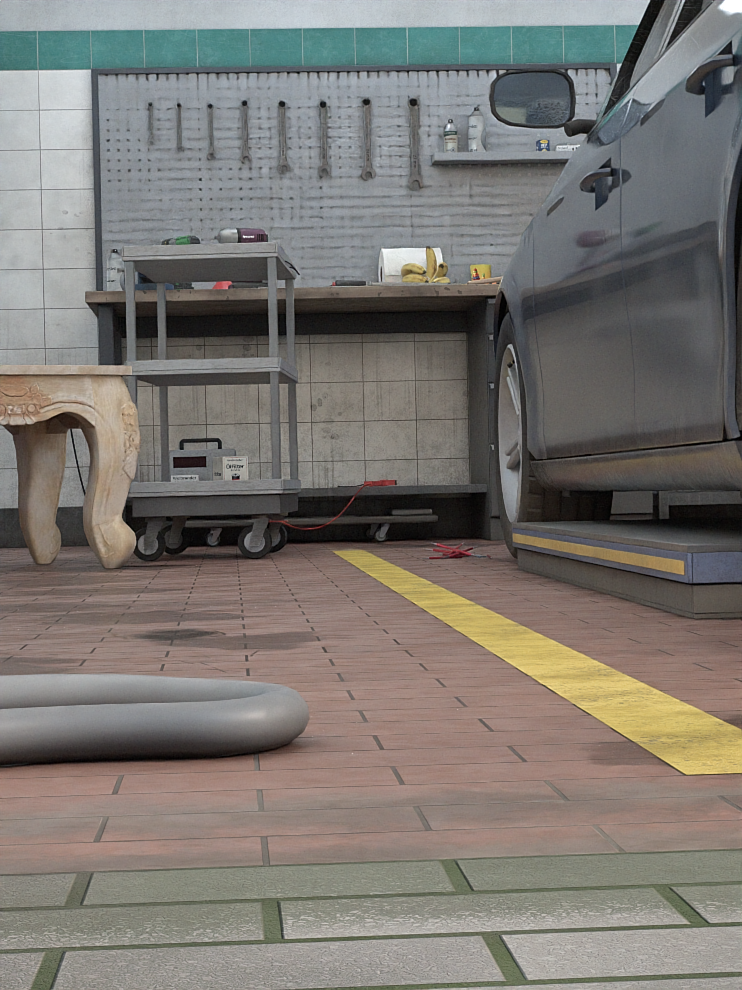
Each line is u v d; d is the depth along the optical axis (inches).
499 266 323.14
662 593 133.33
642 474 154.26
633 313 150.33
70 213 319.88
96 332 320.18
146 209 319.69
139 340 320.60
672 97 134.19
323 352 322.40
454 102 322.62
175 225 319.96
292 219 322.04
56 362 319.81
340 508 322.63
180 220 320.95
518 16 324.48
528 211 323.40
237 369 242.97
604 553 151.23
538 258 193.05
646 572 136.27
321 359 322.38
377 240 321.93
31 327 319.55
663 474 146.94
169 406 320.92
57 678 76.59
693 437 134.01
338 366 322.55
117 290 312.77
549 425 192.90
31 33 319.41
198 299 293.93
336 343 322.52
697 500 310.59
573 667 94.18
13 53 319.25
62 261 319.82
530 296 198.31
